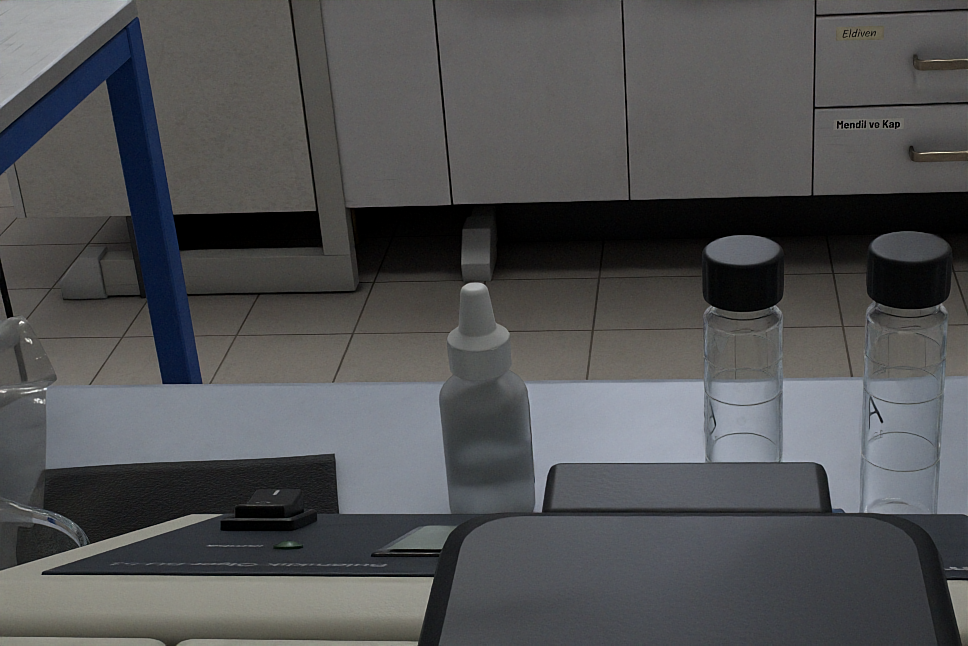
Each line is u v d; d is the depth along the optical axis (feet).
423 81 8.657
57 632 0.993
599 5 8.360
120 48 3.896
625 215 9.582
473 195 8.922
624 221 9.600
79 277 9.402
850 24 8.256
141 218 4.166
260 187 9.013
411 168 8.892
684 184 8.751
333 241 9.130
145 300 9.394
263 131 8.858
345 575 1.035
